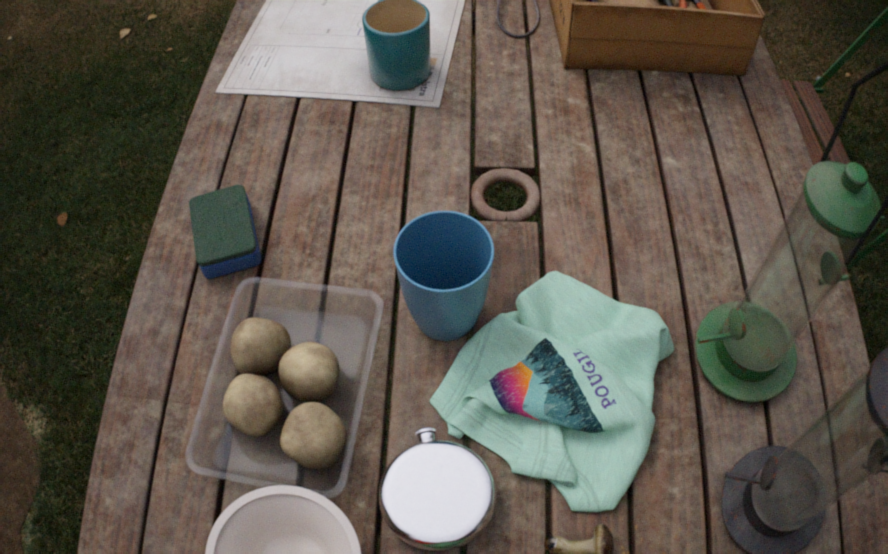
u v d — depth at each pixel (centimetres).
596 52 89.4
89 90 204.6
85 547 59.1
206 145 86.8
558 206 79.3
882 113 189.1
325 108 89.4
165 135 189.4
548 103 88.4
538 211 169.3
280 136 87.0
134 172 184.4
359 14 99.9
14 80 213.5
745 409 64.9
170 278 75.9
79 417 144.9
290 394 65.2
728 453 62.6
